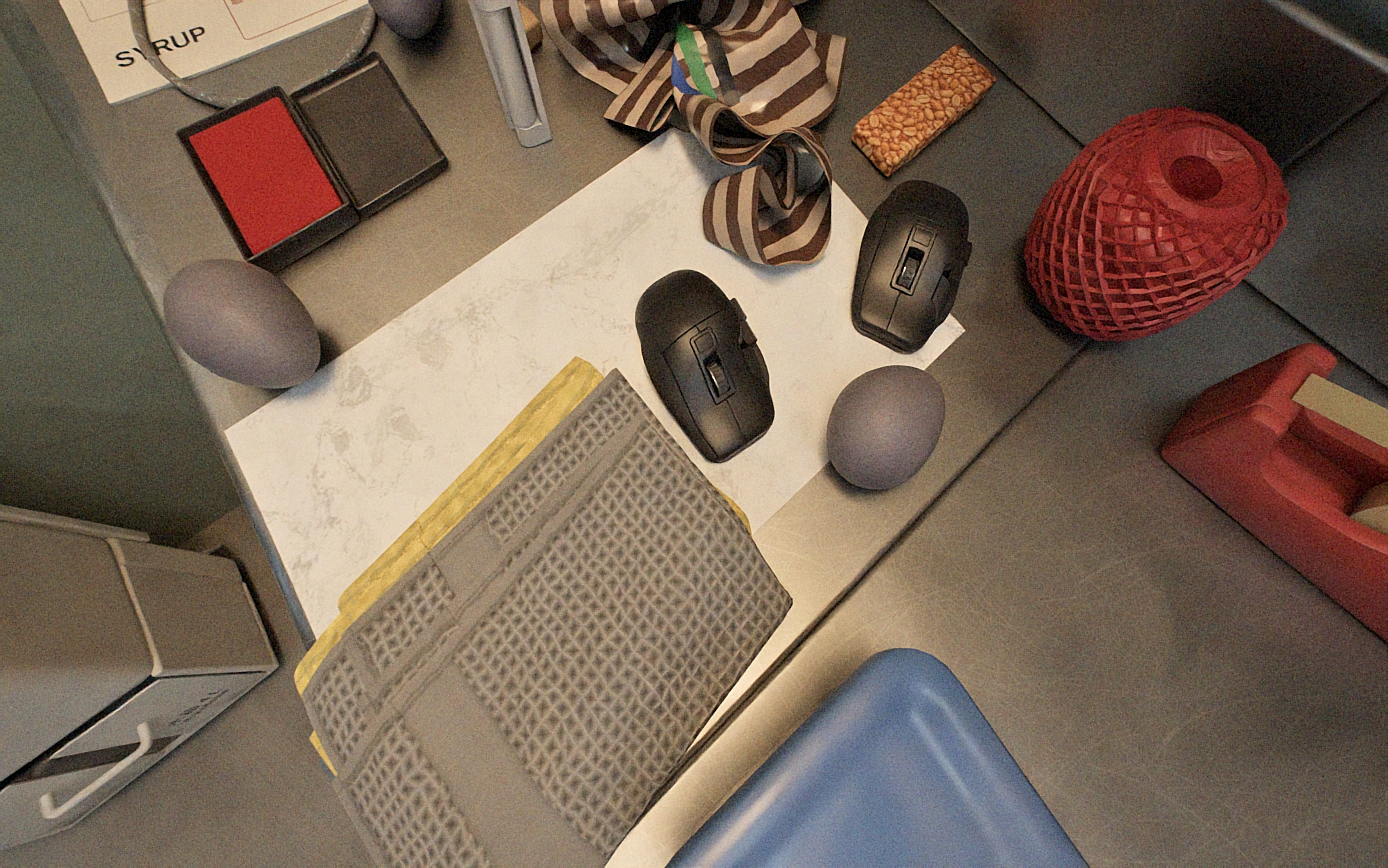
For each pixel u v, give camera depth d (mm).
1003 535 320
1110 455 337
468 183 389
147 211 374
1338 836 281
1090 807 280
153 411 919
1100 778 284
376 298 359
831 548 316
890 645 300
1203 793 284
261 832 1003
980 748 197
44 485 901
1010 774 194
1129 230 295
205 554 1046
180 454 1004
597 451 287
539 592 263
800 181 394
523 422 323
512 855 230
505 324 354
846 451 289
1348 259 335
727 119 391
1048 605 309
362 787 251
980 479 330
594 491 279
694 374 314
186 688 903
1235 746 291
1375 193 315
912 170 401
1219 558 319
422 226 377
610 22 384
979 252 380
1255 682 300
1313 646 306
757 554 273
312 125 396
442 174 391
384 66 410
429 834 234
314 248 368
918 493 327
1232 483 312
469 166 393
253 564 1140
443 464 325
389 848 246
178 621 907
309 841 999
